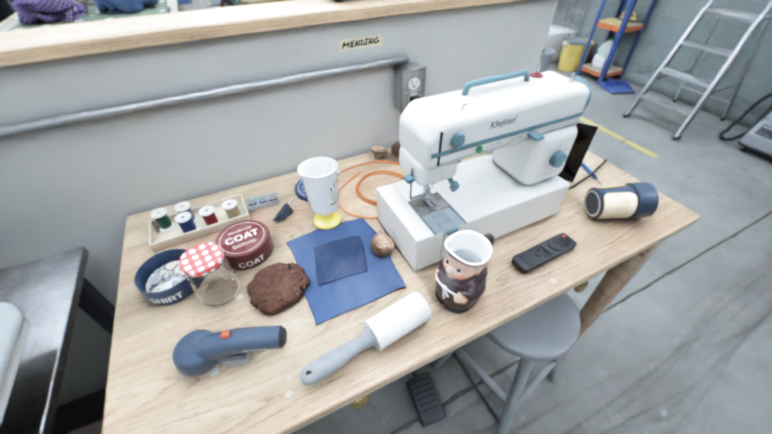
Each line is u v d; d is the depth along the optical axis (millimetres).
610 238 714
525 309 593
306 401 480
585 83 629
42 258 705
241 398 483
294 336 553
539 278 638
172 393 488
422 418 1117
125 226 798
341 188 840
